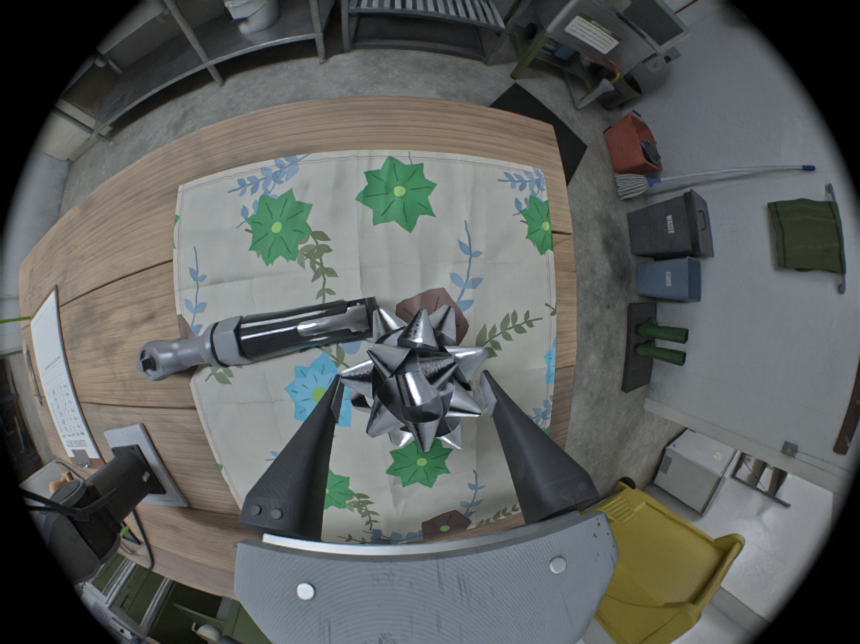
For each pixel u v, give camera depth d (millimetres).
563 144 1027
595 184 1114
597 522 59
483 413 239
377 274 199
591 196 1114
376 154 183
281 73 640
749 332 656
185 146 126
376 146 182
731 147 464
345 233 188
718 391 863
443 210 204
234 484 185
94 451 106
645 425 1543
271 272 177
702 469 1217
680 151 826
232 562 190
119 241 116
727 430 751
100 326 117
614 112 1108
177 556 160
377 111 176
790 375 370
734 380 753
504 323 232
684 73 456
